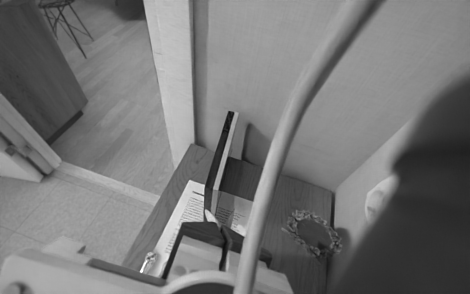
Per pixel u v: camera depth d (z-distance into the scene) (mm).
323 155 481
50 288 84
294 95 74
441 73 296
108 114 1591
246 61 368
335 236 373
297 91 72
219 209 470
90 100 1646
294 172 558
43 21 1108
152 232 427
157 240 420
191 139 563
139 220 1195
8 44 999
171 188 485
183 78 420
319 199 518
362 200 420
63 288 84
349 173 500
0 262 1008
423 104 334
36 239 1080
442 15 252
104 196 1245
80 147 1406
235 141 536
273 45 335
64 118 1398
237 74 392
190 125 521
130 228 1165
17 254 83
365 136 410
